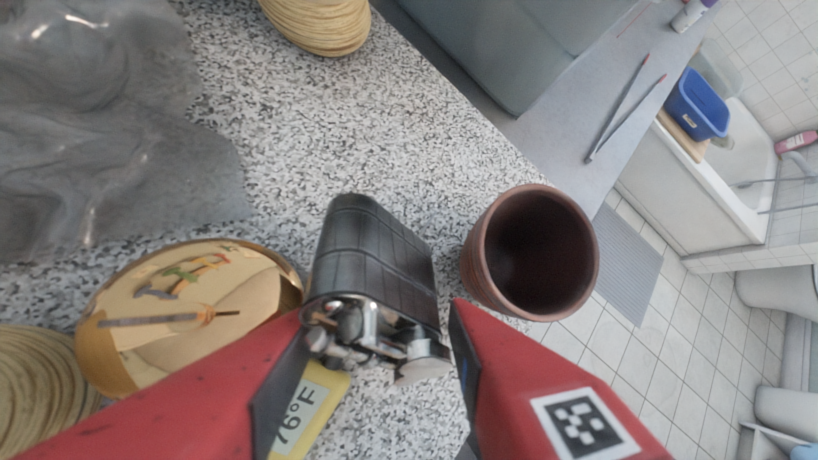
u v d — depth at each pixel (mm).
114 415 53
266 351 76
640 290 1440
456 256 238
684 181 1301
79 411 121
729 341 1643
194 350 112
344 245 100
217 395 60
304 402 161
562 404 68
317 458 170
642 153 1319
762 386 1630
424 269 138
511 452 59
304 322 89
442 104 270
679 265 1626
